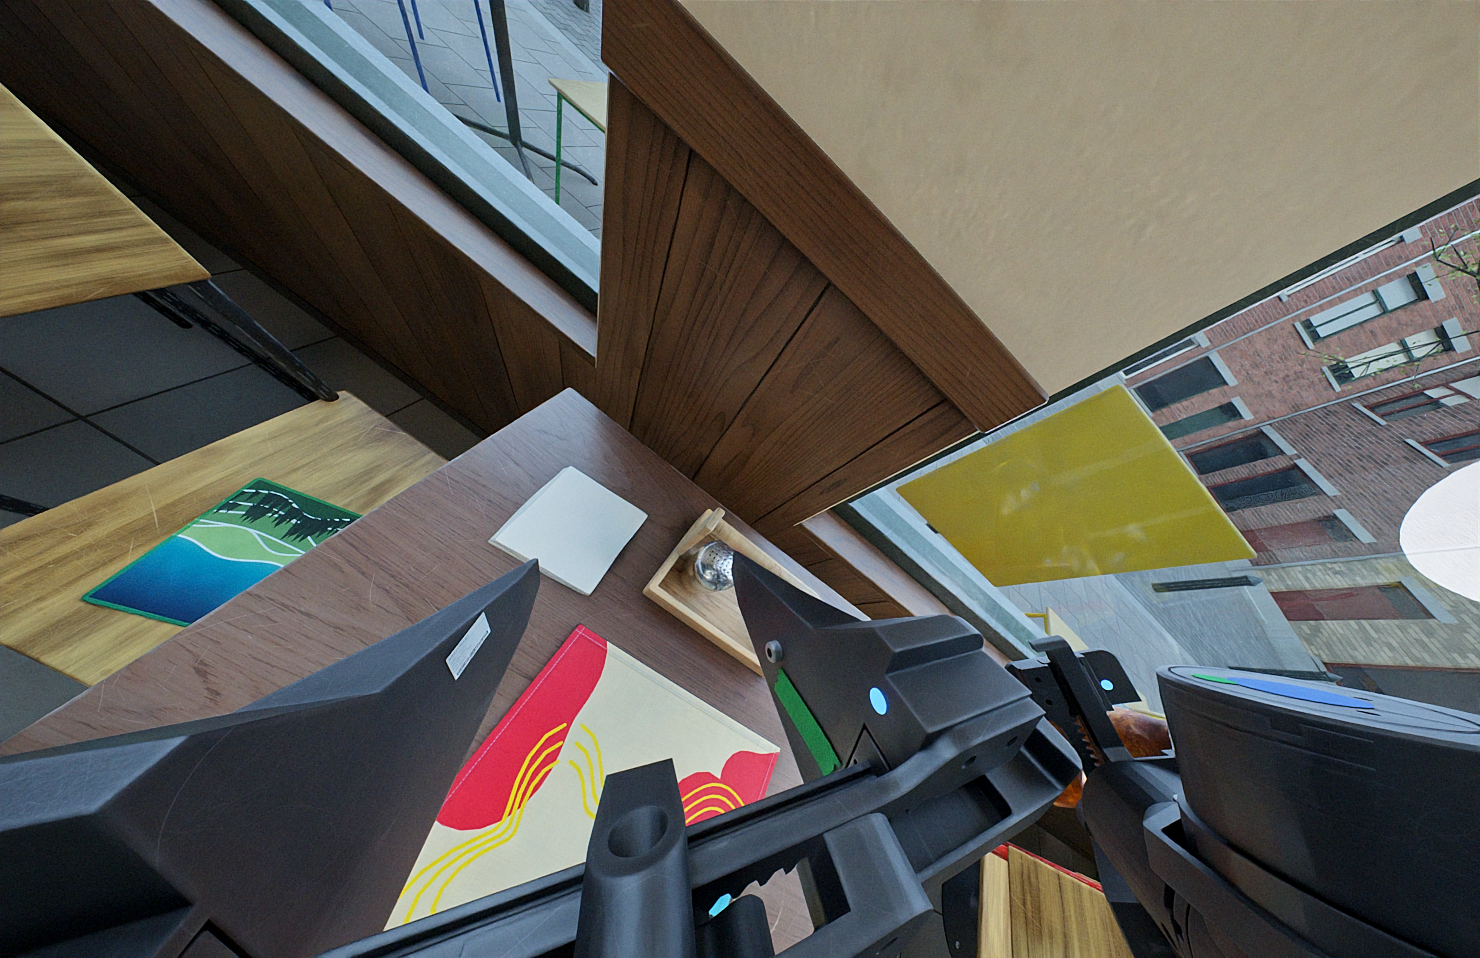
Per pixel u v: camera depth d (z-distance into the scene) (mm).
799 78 169
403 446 516
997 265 188
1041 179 157
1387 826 62
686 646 362
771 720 374
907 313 218
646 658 337
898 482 2024
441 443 918
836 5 147
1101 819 137
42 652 303
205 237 809
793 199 201
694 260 271
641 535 387
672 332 339
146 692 191
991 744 51
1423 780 61
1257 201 134
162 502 375
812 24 154
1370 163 117
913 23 141
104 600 330
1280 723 75
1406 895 60
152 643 336
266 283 851
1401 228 154
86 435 617
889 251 198
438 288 482
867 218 191
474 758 247
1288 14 106
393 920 201
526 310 423
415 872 213
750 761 343
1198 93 123
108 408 643
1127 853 121
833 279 224
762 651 101
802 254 223
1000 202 169
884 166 180
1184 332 215
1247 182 132
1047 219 166
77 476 594
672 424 461
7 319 622
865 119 170
